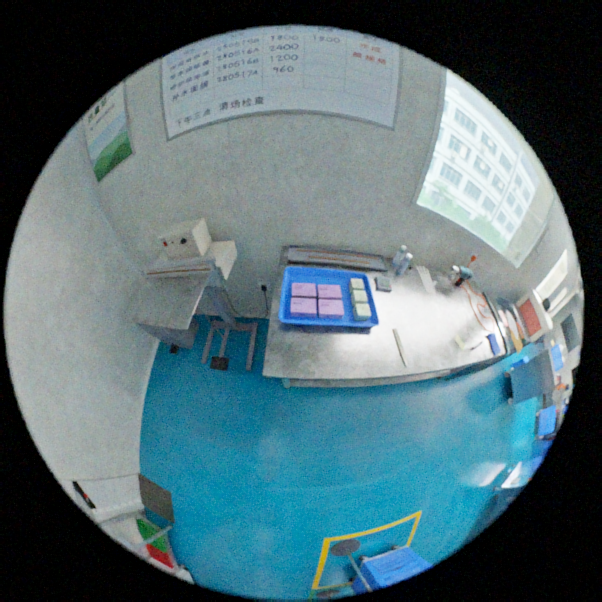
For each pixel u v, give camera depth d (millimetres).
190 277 576
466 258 679
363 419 1000
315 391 1130
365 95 167
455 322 592
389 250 793
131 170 330
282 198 614
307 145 402
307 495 679
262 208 658
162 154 335
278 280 695
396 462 765
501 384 886
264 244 841
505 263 539
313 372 493
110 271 684
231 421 985
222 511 531
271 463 829
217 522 444
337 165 463
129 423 724
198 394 1071
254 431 958
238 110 252
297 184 554
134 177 372
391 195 528
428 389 1073
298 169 495
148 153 299
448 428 828
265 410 1047
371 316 597
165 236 530
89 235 411
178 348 1213
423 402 1016
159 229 695
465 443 671
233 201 619
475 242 555
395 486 634
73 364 341
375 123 267
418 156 328
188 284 556
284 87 177
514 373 733
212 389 1105
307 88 179
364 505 576
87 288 490
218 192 571
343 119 286
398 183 469
